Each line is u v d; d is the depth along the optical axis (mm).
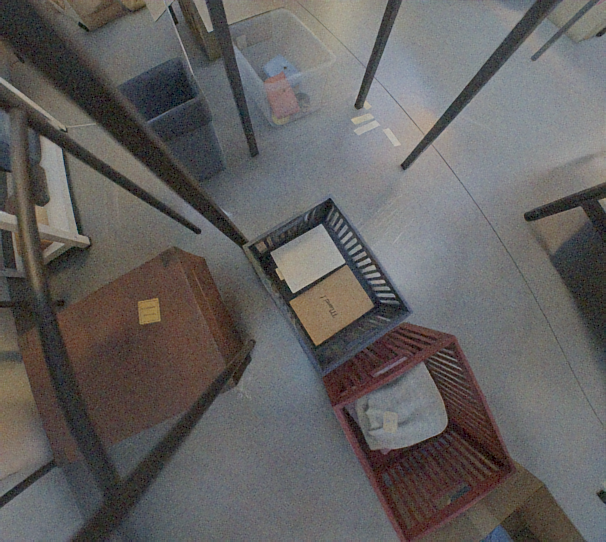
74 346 438
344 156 730
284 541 497
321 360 503
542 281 641
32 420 463
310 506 520
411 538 327
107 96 121
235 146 740
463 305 629
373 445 512
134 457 543
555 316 617
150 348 439
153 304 458
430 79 809
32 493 389
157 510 511
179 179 232
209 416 571
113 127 142
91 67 104
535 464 524
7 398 437
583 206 499
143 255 664
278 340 613
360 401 519
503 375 584
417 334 510
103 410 411
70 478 463
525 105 795
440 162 727
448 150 738
